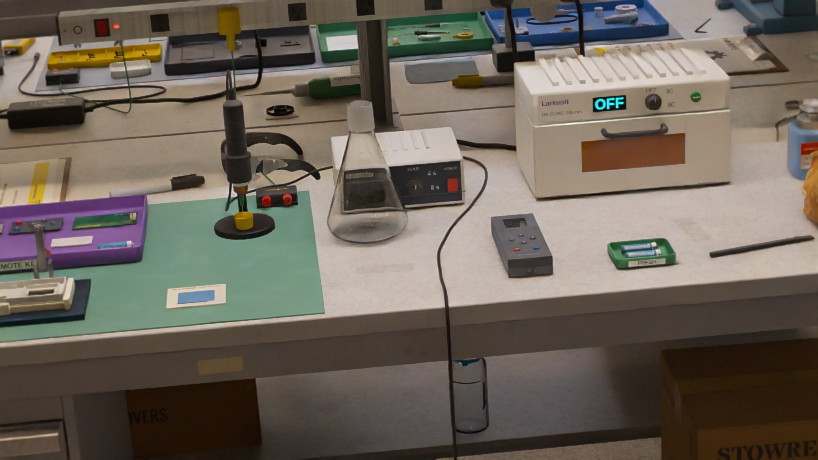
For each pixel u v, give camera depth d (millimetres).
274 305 2107
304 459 3053
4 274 2250
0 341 2055
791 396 2679
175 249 2297
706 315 2123
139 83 3048
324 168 2447
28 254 2302
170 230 2363
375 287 2146
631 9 3253
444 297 2086
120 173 2603
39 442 2079
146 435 3072
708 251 2191
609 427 3095
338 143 2454
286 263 2229
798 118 2403
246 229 2321
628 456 3591
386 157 2386
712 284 2102
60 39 2598
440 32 3214
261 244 2296
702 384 2734
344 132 2724
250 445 3108
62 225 2397
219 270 2220
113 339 2055
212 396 3065
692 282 2104
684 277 2119
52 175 2600
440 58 3086
